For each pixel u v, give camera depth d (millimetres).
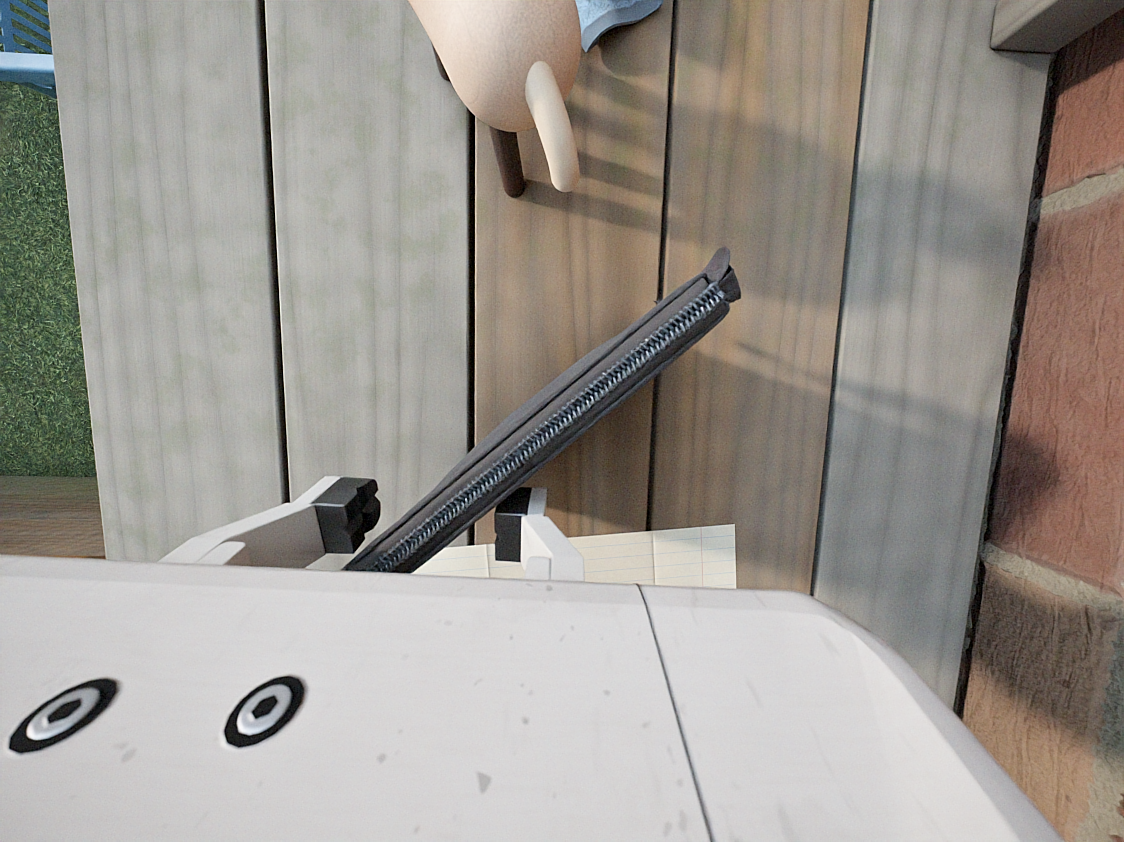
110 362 202
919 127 204
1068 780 200
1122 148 187
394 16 189
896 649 238
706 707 51
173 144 191
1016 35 191
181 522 212
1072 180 205
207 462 209
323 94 192
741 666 56
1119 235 187
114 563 67
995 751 234
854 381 218
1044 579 213
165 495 211
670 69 207
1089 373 197
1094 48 197
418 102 194
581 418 93
